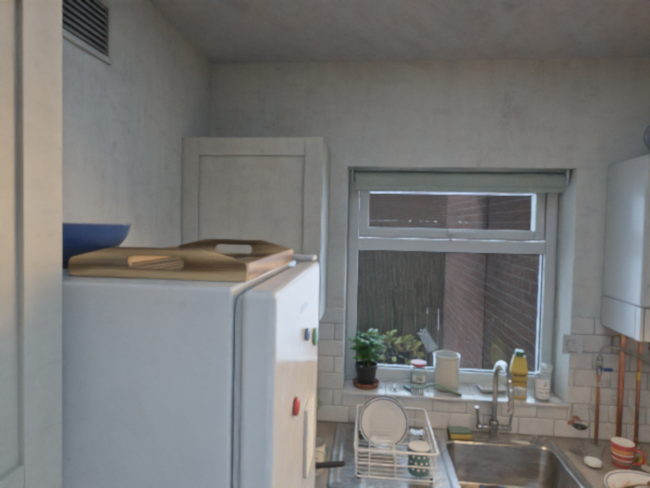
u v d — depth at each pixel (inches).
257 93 81.39
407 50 73.90
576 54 74.05
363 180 81.37
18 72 21.48
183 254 27.80
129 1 54.29
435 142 78.44
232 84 81.81
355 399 81.33
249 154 69.10
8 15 20.89
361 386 81.98
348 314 87.86
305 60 79.44
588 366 76.97
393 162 79.31
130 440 25.86
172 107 66.69
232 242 44.00
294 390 31.93
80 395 26.09
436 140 78.41
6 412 21.36
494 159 77.51
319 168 68.05
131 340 25.64
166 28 64.12
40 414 23.17
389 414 71.90
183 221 70.56
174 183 68.02
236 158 69.65
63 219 43.58
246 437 25.13
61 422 24.79
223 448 25.30
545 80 76.19
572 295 76.97
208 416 25.32
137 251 28.11
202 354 25.23
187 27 66.93
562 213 81.47
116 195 52.57
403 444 74.32
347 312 87.87
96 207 48.78
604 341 76.54
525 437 77.18
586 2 57.02
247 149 69.11
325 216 74.07
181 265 34.11
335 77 79.84
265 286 26.90
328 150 76.35
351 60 78.96
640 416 76.39
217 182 70.10
